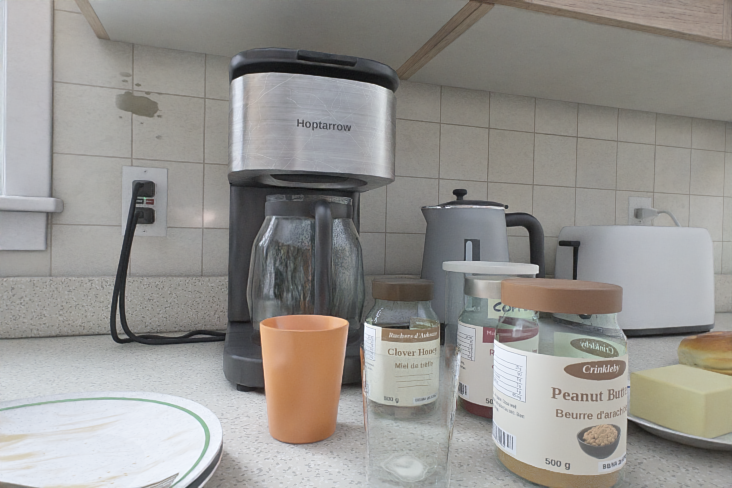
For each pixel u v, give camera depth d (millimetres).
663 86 892
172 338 684
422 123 894
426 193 898
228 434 371
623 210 1043
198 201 774
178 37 716
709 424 364
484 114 934
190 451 291
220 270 786
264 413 416
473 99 926
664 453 355
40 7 697
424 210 747
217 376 522
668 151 1079
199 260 776
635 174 1051
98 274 732
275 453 340
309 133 466
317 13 628
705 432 362
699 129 1106
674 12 665
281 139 461
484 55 758
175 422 337
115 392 381
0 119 762
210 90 777
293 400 351
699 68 799
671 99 971
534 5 600
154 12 638
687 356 588
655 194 1070
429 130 898
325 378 356
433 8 608
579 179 1006
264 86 461
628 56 753
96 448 312
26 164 694
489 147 938
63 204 716
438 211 732
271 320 395
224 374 503
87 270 727
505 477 313
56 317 702
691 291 819
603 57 758
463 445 360
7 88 686
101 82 729
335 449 348
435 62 791
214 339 691
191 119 769
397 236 881
